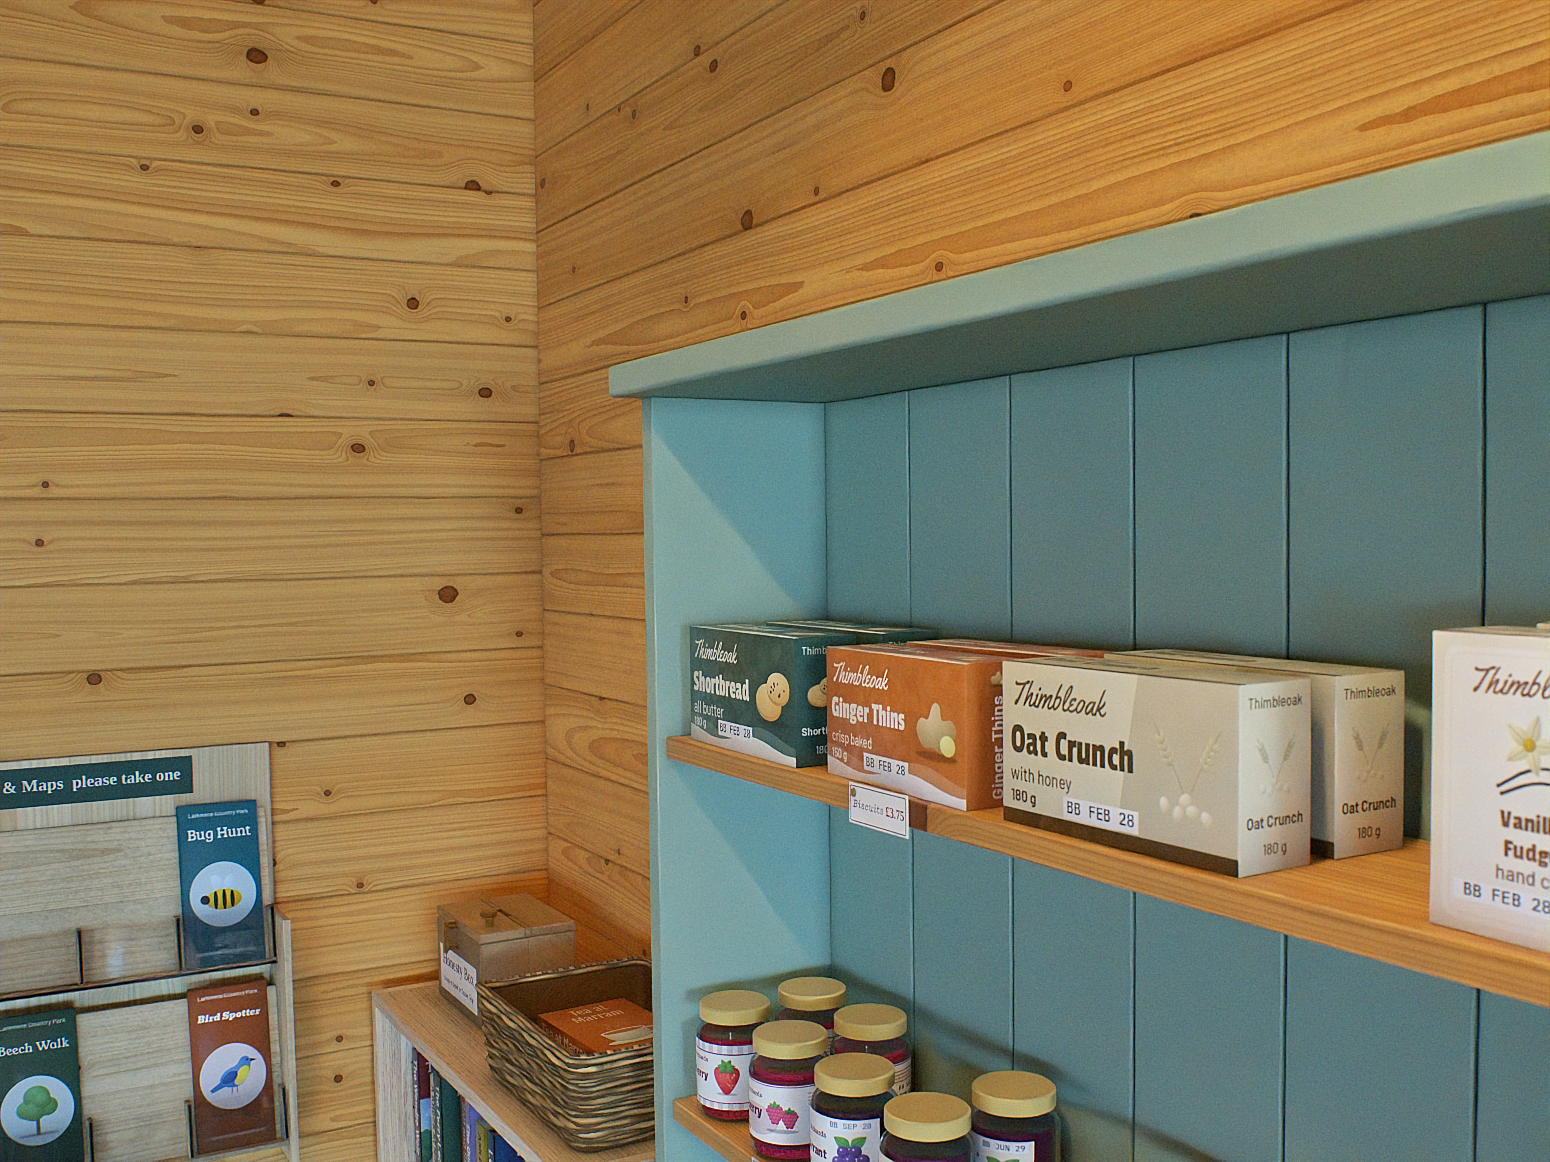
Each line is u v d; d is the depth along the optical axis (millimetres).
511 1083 1633
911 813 1044
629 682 1933
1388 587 903
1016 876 1226
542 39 2129
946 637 1300
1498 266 723
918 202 1345
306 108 2003
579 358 2044
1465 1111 866
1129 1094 1116
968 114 1277
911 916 1362
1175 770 833
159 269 1917
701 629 1342
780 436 1441
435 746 2121
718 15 1664
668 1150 1403
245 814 1965
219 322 1956
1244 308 861
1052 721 923
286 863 2021
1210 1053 1043
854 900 1444
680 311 1770
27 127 1833
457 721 2136
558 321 2106
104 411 1890
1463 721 680
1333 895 756
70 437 1870
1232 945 1022
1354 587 925
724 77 1656
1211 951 1040
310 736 2032
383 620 2078
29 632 1853
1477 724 673
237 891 1948
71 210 1862
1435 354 869
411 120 2075
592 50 1974
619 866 1983
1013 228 1230
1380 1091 918
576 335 2050
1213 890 799
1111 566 1116
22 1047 1803
